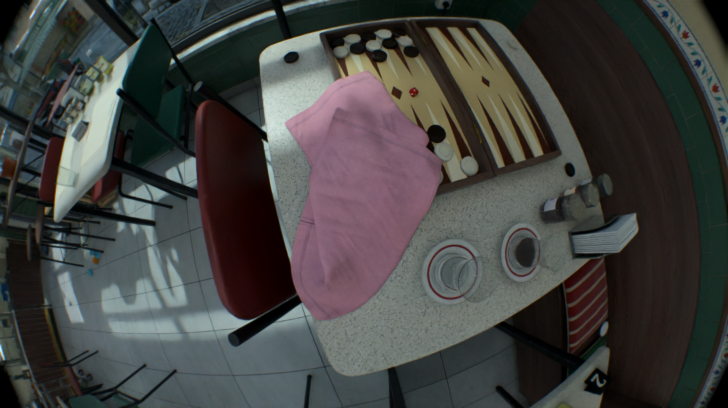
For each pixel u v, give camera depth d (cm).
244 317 25.4
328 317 31.2
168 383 87.1
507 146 35.4
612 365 46.2
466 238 33.5
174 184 77.4
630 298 45.4
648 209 37.9
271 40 92.1
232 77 105.7
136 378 83.9
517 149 35.4
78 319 85.8
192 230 107.0
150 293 99.1
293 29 90.2
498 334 98.3
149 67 42.3
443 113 36.3
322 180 32.0
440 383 93.8
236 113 39.6
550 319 67.9
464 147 35.2
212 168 28.3
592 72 47.6
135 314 95.3
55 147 36.0
